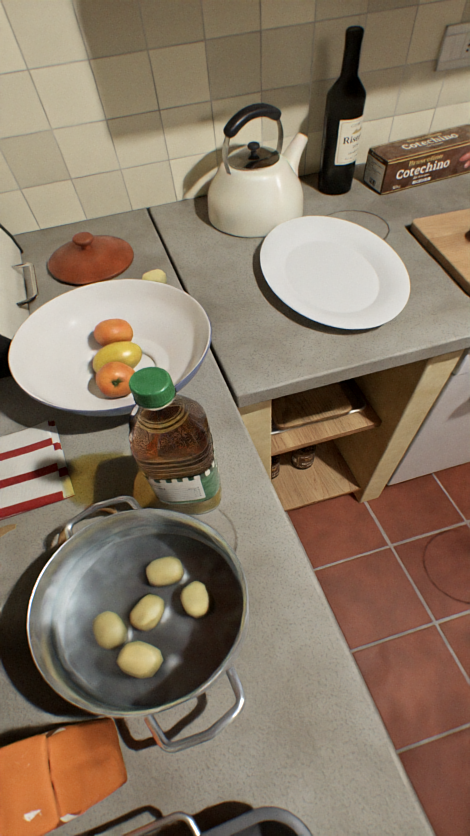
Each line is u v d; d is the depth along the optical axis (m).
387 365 0.775
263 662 0.508
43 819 0.315
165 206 1.048
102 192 0.990
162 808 0.442
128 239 0.982
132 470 0.657
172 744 0.408
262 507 0.614
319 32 0.855
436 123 1.076
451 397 1.025
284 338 0.789
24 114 0.832
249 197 0.898
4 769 0.330
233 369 0.756
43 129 0.860
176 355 0.742
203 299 0.859
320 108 0.971
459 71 0.989
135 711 0.405
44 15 0.729
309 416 1.124
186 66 0.840
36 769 0.329
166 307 0.766
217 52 0.836
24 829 0.312
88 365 0.755
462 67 0.984
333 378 0.761
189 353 0.726
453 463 1.454
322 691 0.489
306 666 0.503
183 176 1.011
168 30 0.789
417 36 0.908
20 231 1.011
